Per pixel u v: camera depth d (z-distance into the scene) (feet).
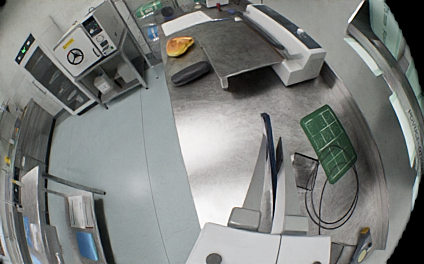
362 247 0.444
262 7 1.692
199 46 2.250
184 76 1.847
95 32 3.450
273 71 1.732
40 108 6.567
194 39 2.377
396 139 0.402
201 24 2.588
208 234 0.184
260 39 1.637
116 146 5.582
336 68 1.189
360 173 0.928
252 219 0.223
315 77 1.549
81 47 3.628
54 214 5.038
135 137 5.513
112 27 4.153
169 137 5.162
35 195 1.997
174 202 4.251
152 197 4.456
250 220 0.222
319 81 1.511
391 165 0.474
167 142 5.104
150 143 5.248
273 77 1.695
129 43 6.258
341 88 1.199
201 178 1.434
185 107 1.803
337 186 1.008
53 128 7.865
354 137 1.106
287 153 0.371
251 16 1.853
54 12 2.887
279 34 1.480
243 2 2.523
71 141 6.605
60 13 3.148
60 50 3.250
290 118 1.442
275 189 0.411
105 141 5.847
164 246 3.723
